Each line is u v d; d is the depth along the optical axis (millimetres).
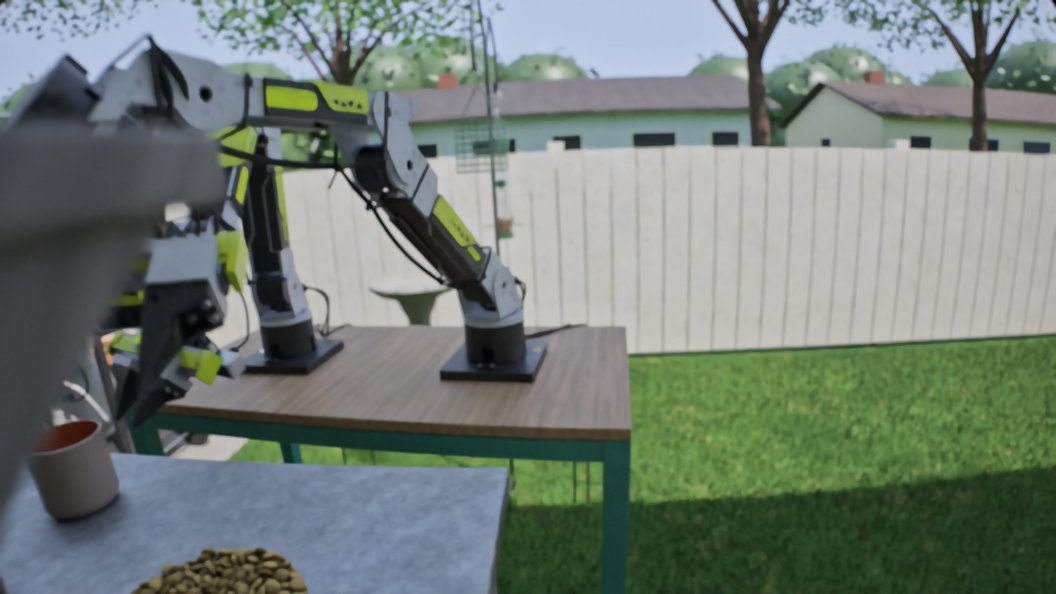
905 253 2938
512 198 3035
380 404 725
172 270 282
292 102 432
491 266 761
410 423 671
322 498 509
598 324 3187
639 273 3093
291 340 870
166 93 329
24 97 286
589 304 3160
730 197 2944
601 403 693
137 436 776
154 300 272
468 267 706
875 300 3028
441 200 636
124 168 89
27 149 68
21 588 363
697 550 1564
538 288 3157
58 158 74
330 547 437
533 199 3029
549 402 706
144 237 107
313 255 3201
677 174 2935
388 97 536
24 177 68
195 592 356
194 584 366
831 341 3110
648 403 2590
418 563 417
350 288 3238
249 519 474
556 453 648
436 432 667
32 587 365
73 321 87
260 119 468
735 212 2963
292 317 865
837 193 2887
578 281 3130
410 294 2400
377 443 690
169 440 2417
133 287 295
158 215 112
